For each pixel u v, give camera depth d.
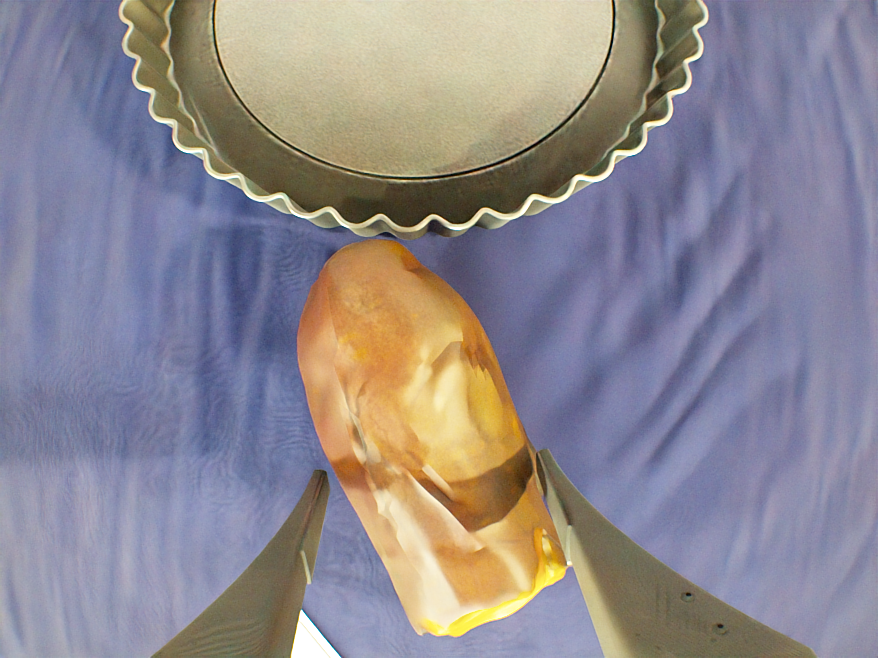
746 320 0.239
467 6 0.240
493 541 0.175
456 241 0.236
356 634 0.227
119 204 0.232
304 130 0.235
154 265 0.232
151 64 0.218
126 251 0.231
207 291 0.232
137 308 0.230
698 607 0.113
